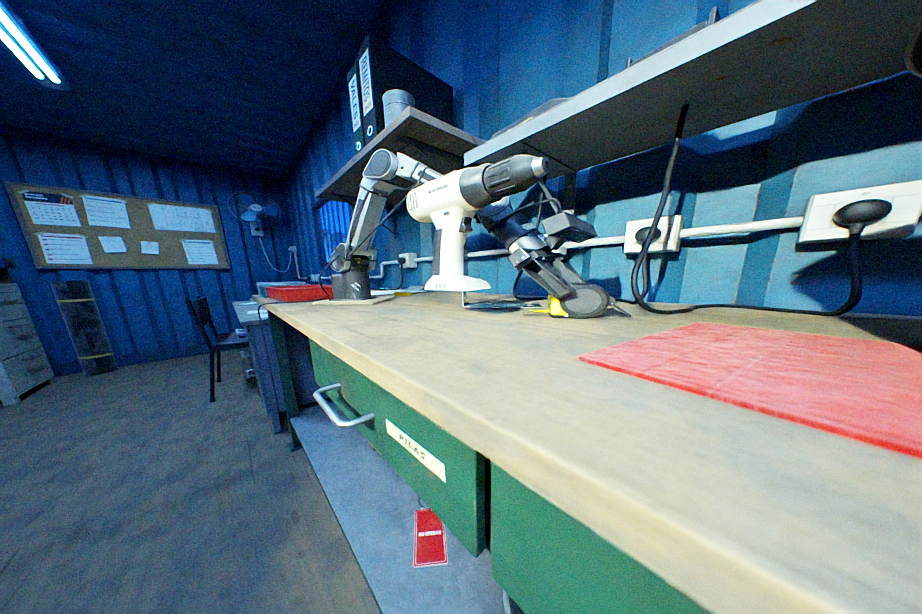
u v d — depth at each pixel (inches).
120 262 86.36
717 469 3.29
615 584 4.56
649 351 7.81
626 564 4.35
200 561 27.34
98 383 75.62
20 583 25.63
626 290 22.95
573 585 5.24
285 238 115.67
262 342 45.88
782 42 10.82
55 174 76.84
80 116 67.55
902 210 12.29
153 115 67.14
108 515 32.91
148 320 92.83
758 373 6.01
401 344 9.59
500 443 4.29
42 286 78.71
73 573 26.43
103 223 82.95
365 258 25.68
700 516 2.67
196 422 54.00
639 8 19.26
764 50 11.20
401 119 22.44
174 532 30.53
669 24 18.26
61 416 57.40
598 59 22.79
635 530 2.90
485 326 12.63
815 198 13.98
